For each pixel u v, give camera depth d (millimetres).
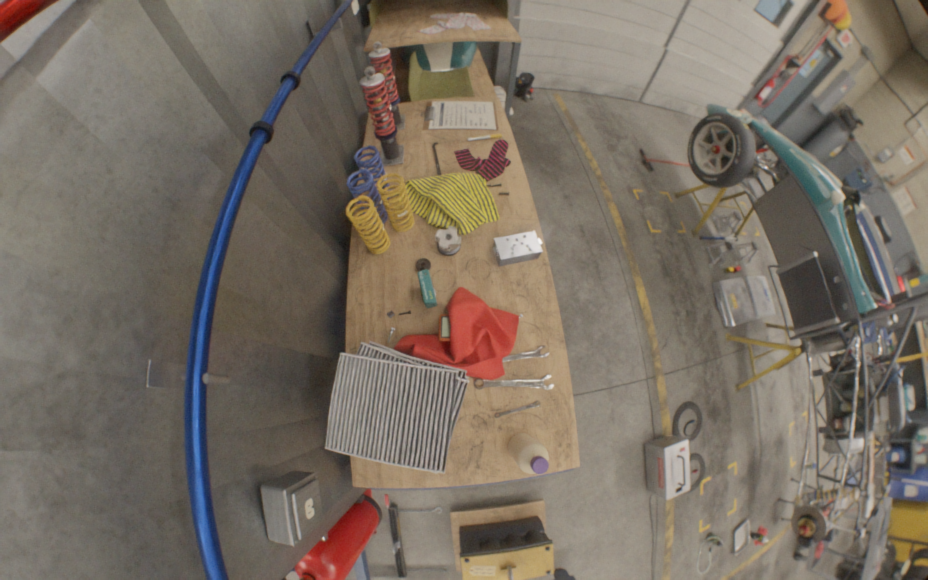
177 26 146
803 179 775
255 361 360
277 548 276
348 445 451
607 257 1725
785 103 1860
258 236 406
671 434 1320
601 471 1283
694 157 1310
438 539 1182
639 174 1997
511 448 574
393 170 901
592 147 2090
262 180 393
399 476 593
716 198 1501
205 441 180
